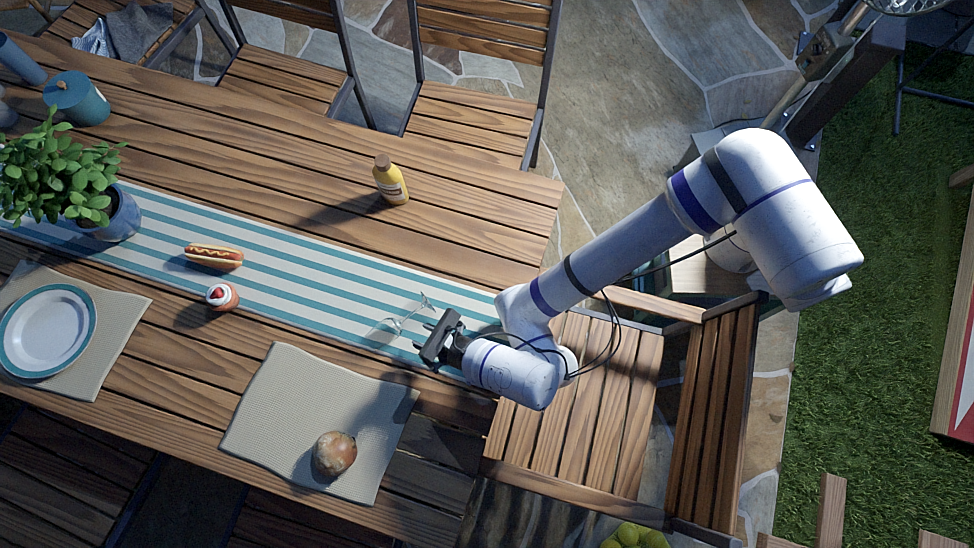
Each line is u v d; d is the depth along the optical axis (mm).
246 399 1270
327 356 1306
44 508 1472
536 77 2493
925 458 1895
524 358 1053
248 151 1519
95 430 1542
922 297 2102
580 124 2401
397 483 1205
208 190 1469
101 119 1539
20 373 1279
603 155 2344
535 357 1088
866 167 2303
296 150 1510
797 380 1997
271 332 1329
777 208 801
